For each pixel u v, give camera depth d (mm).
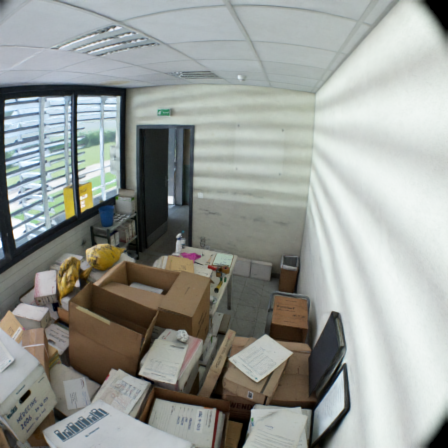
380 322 728
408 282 577
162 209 5736
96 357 1450
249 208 4302
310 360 1358
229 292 3605
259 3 901
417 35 444
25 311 1898
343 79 1583
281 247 4330
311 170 3796
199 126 4147
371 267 919
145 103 4272
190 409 1197
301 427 924
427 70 438
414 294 528
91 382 1410
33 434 791
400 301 608
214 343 2357
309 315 2337
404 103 631
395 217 728
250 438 898
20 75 1717
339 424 821
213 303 2565
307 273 3007
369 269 940
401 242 662
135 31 1293
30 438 784
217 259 3384
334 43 1211
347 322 1118
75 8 804
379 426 498
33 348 1322
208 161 4271
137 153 4560
